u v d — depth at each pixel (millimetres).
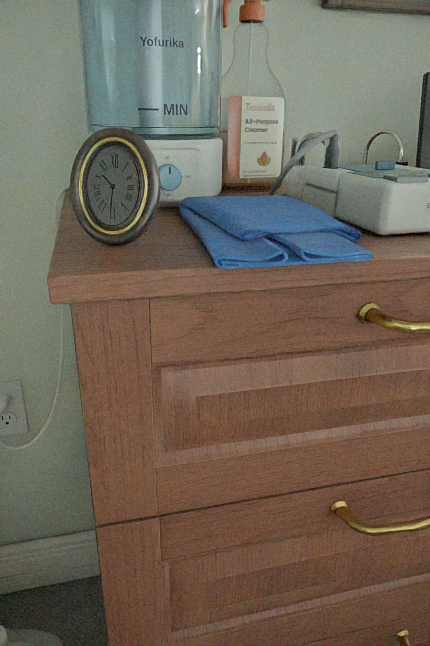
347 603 591
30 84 695
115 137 394
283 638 588
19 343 844
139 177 396
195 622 547
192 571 509
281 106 671
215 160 575
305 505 504
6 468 937
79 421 935
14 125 710
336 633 611
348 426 484
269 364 431
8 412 884
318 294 406
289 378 437
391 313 432
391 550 572
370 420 489
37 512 996
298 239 398
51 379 886
